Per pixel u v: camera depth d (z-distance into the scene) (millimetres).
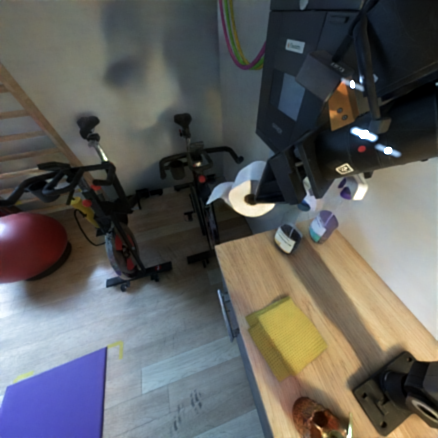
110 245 1076
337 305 496
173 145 1830
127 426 950
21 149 1470
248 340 451
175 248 1649
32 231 1321
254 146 1188
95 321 1279
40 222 1399
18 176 1619
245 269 572
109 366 1114
